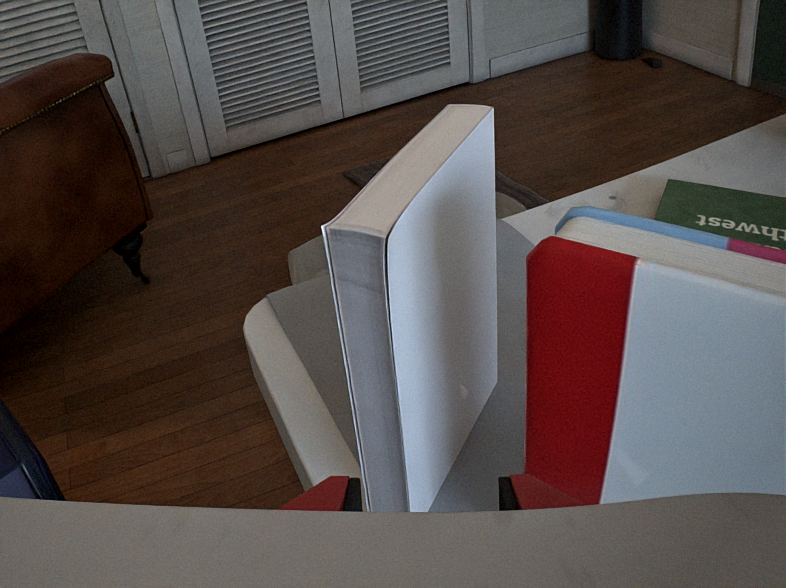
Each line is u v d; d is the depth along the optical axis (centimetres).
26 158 153.5
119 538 5.3
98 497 132.2
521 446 37.8
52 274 162.1
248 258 197.7
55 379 166.8
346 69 265.2
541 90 262.1
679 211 51.0
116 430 147.4
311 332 50.0
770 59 217.6
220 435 140.3
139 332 176.8
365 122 268.8
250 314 53.6
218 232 214.7
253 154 263.2
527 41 281.5
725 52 237.2
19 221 152.7
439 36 270.7
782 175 54.6
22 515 5.8
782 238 45.0
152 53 242.3
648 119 223.9
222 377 155.5
